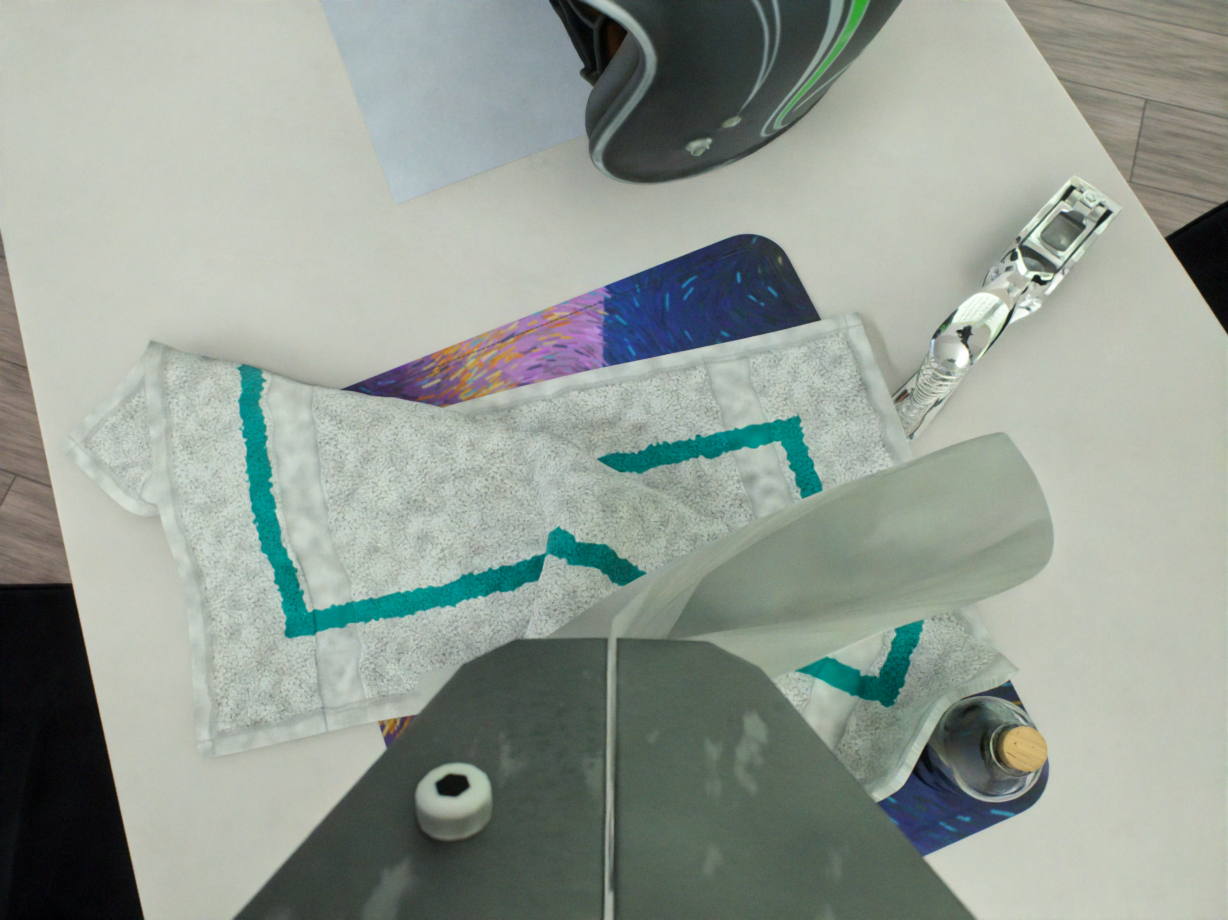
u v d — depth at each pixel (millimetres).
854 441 456
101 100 553
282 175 530
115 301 511
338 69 550
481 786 74
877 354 477
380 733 435
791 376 470
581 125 528
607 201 513
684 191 512
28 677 651
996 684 380
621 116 417
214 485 449
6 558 1261
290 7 566
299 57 554
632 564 420
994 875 402
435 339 494
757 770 80
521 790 78
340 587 448
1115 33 1413
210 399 461
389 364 491
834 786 79
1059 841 405
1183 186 1329
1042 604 435
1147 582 436
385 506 439
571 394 473
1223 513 443
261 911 66
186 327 504
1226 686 420
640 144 447
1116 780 411
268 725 434
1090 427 459
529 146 526
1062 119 512
